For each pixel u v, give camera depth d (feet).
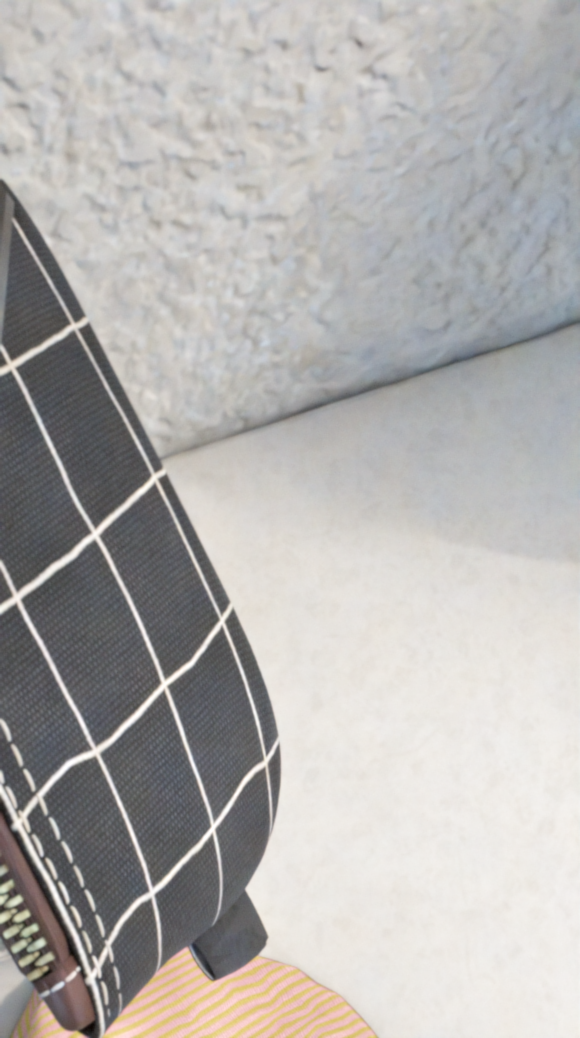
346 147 2.540
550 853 2.534
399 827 2.542
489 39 2.514
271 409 2.754
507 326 2.801
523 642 2.638
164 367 2.653
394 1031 2.447
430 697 2.607
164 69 2.394
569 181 2.686
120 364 2.628
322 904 2.503
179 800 1.735
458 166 2.613
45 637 1.660
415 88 2.521
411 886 2.514
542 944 2.491
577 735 2.593
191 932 1.753
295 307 2.664
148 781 1.709
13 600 1.646
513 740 2.588
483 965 2.480
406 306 2.722
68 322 1.778
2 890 1.596
